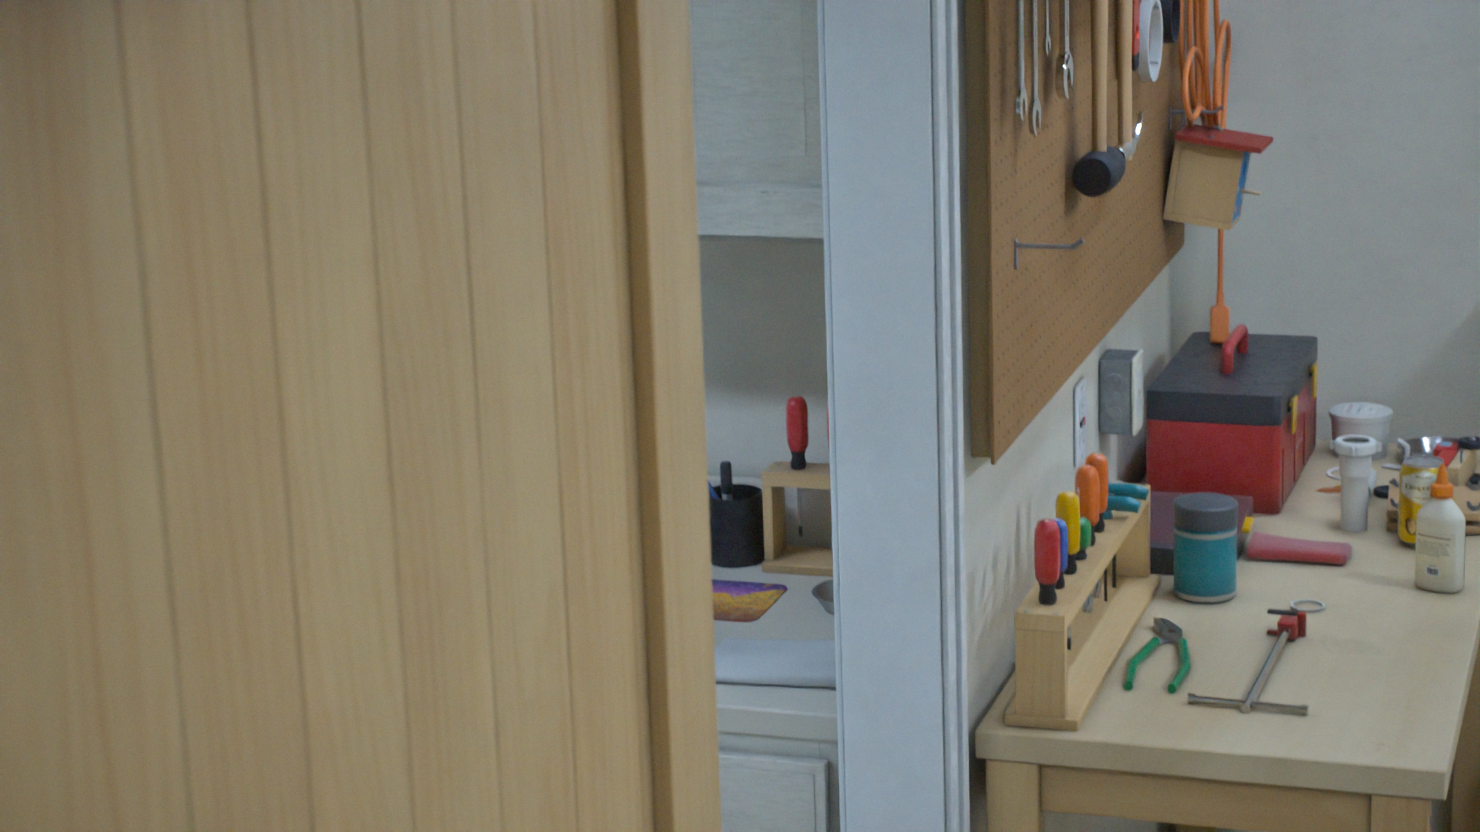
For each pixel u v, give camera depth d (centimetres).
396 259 166.6
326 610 159.9
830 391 316.2
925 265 308.3
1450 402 448.7
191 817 146.3
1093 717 334.1
